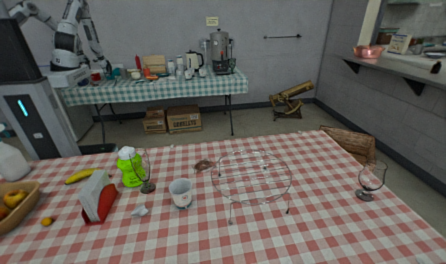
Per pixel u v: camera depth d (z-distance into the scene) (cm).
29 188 80.0
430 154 178.8
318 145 109.5
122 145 245.9
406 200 168.5
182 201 72.0
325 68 310.2
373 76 228.0
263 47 291.7
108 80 224.0
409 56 220.8
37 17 159.5
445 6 309.3
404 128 199.3
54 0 227.7
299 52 304.3
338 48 278.2
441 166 171.5
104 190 73.2
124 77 226.2
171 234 66.7
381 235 65.3
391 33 290.0
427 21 315.7
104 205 72.6
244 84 226.2
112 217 72.7
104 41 254.4
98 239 65.6
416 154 190.6
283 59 305.1
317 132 121.2
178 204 73.1
